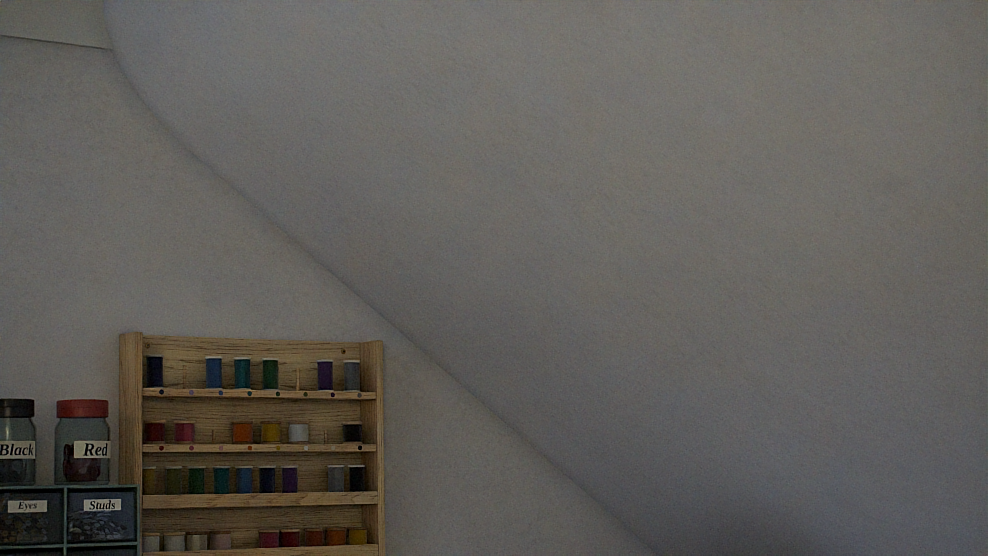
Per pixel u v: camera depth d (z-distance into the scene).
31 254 2.526
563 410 2.795
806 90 1.876
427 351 2.857
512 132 2.213
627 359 2.556
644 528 3.022
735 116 1.971
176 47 2.487
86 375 2.553
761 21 1.821
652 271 2.324
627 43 1.956
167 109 2.614
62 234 2.554
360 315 2.811
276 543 2.647
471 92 2.183
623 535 3.052
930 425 2.308
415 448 2.842
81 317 2.558
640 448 2.775
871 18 1.740
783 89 1.893
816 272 2.145
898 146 1.879
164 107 2.615
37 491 2.446
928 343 2.155
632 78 2.004
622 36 1.950
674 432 2.674
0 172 2.513
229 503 2.598
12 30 2.533
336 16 2.193
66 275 2.552
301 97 2.389
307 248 2.758
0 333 2.490
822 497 2.617
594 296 2.452
